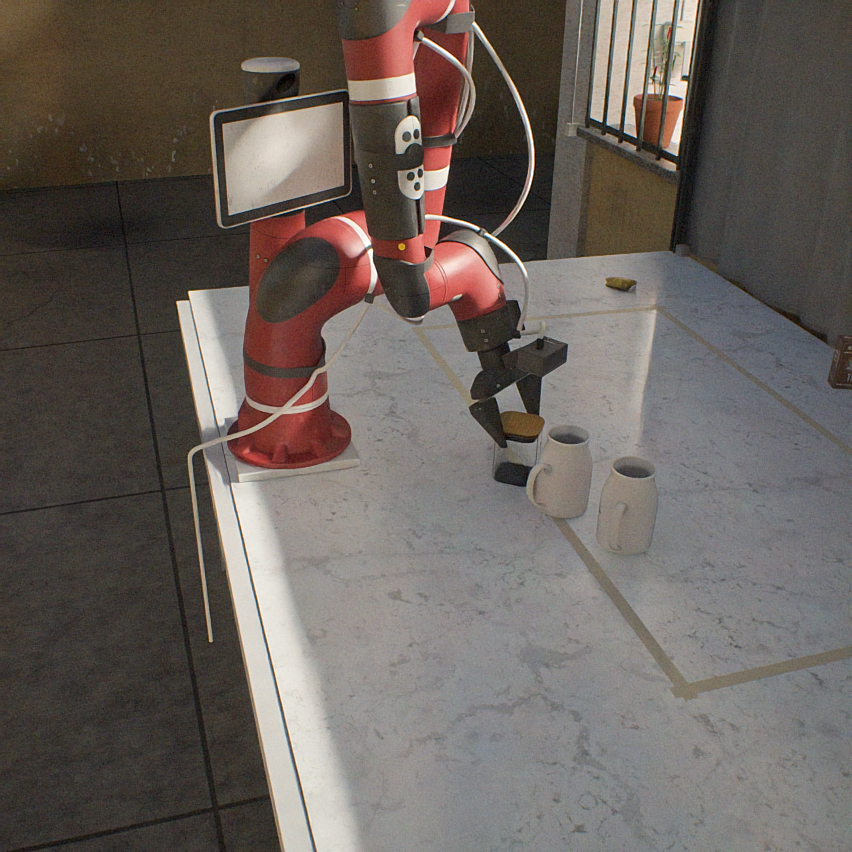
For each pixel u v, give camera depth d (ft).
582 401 5.903
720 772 3.399
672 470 5.208
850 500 4.968
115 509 9.483
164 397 11.590
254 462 5.079
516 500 4.932
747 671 3.851
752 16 7.170
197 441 10.677
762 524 4.768
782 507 4.904
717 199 7.929
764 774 3.390
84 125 19.556
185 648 7.756
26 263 15.735
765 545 4.612
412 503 4.895
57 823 6.244
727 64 7.531
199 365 6.299
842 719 3.622
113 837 6.163
